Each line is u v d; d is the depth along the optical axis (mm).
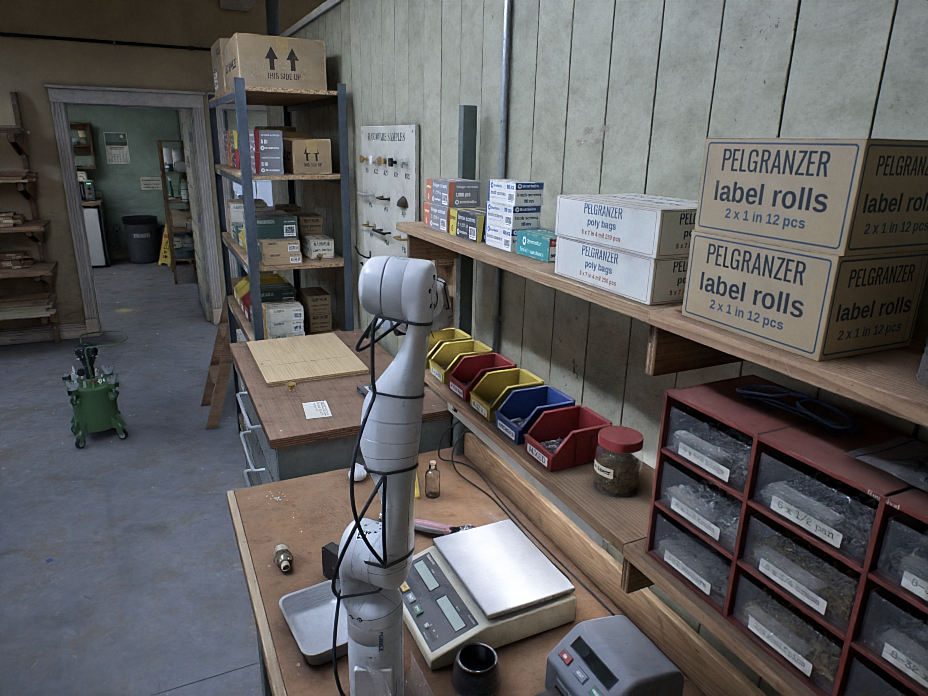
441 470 1856
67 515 3182
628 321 1269
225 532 3073
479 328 1874
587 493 1105
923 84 746
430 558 1368
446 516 1629
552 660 1082
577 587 1378
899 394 577
